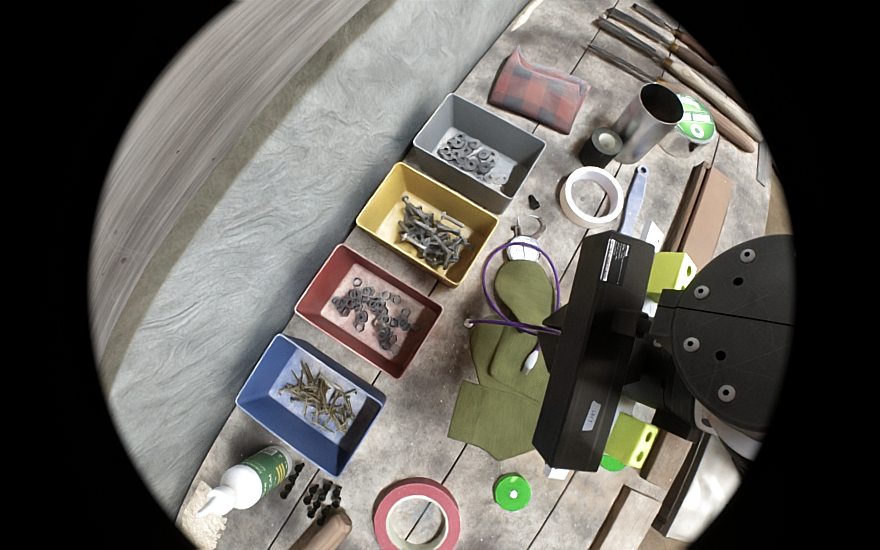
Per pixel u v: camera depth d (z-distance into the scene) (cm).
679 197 48.0
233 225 25.5
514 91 47.4
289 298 41.3
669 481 38.6
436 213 46.8
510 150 46.7
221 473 40.1
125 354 20.7
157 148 13.6
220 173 21.4
